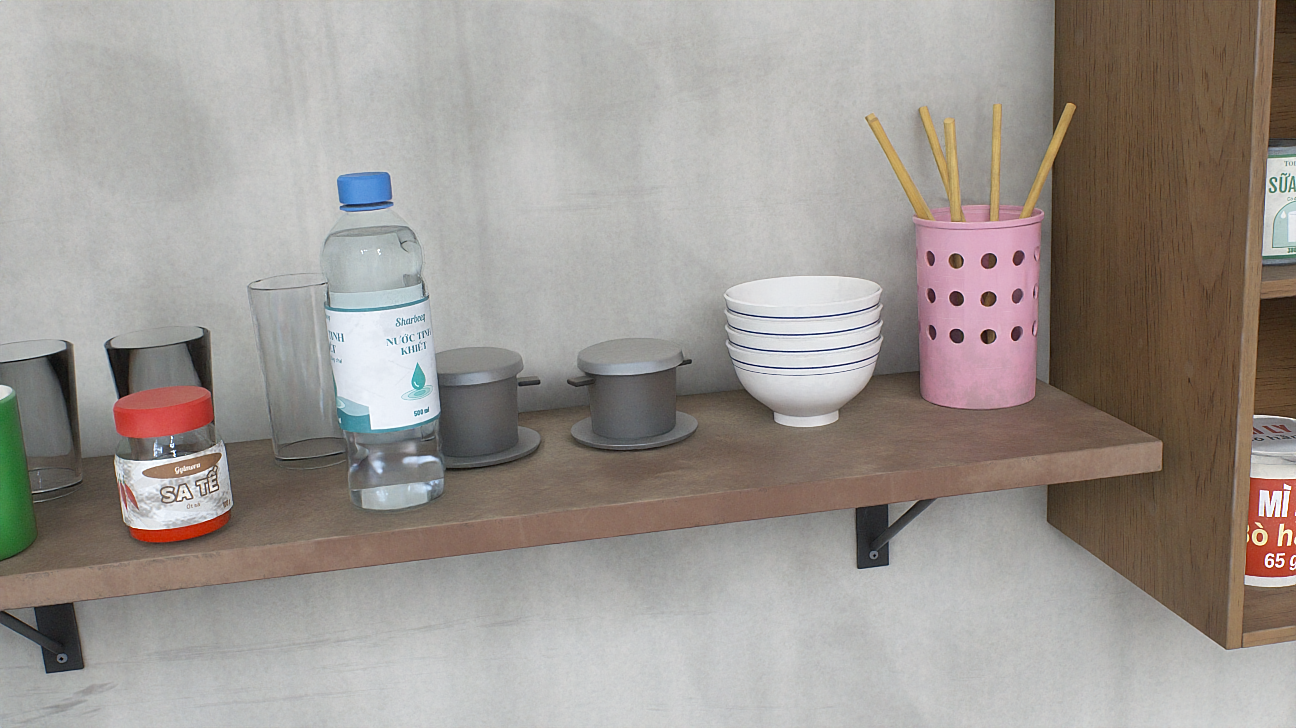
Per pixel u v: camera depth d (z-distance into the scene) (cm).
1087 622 116.8
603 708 110.2
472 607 106.1
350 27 94.5
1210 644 119.6
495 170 98.6
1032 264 94.4
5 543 77.0
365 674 105.7
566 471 87.7
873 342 92.5
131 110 93.1
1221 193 84.3
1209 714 121.4
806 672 112.9
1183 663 119.6
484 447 89.8
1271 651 121.0
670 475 85.6
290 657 104.3
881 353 107.5
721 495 81.8
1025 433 89.8
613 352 91.8
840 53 101.3
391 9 94.7
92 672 101.7
